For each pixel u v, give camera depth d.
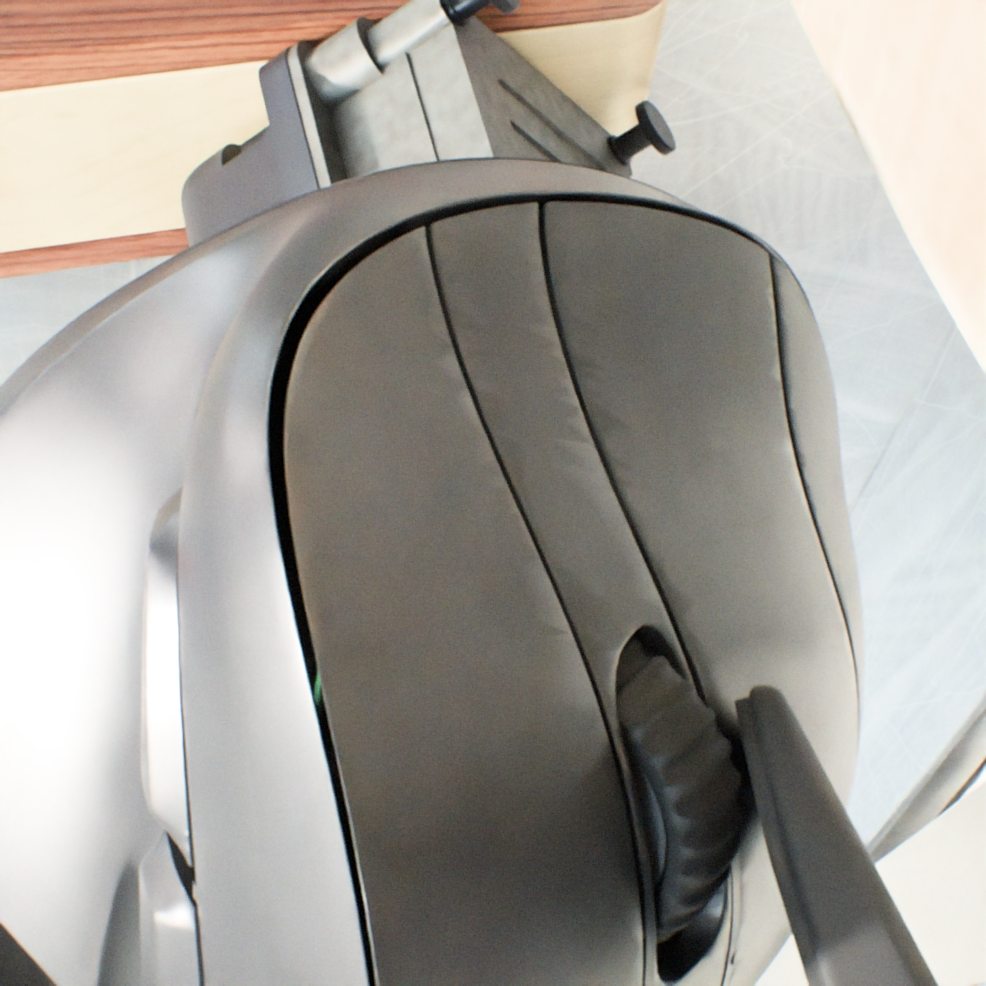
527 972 0.109
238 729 0.099
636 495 0.124
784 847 0.116
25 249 0.299
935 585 0.453
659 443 0.128
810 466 0.149
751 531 0.137
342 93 0.267
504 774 0.106
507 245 0.115
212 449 0.098
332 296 0.101
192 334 0.132
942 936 0.405
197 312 0.132
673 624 0.124
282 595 0.093
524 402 0.115
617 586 0.119
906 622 0.471
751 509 0.138
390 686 0.098
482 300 0.113
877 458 0.474
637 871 0.118
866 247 0.392
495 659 0.106
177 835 0.109
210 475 0.098
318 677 0.108
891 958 0.107
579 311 0.121
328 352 0.100
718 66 0.333
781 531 0.141
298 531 0.094
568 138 0.283
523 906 0.108
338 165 0.262
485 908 0.105
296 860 0.098
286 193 0.261
